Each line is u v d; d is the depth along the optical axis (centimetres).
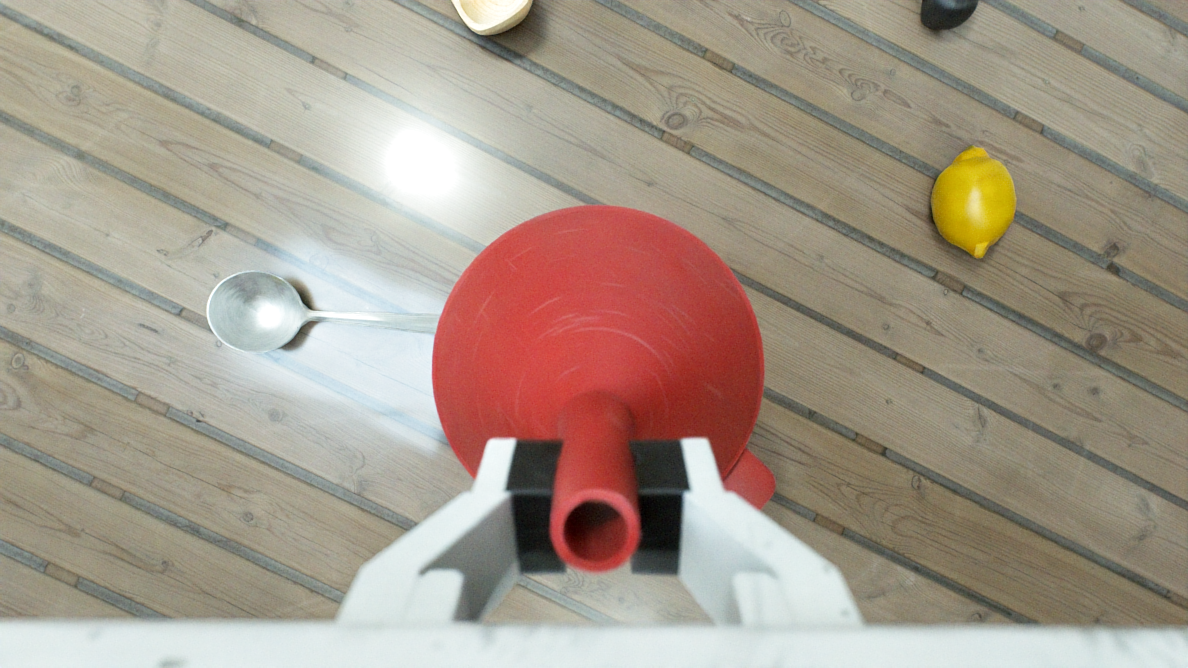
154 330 38.7
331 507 39.3
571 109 39.7
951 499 41.1
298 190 39.0
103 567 38.7
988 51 40.9
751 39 40.2
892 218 40.7
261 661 5.4
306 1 39.0
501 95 39.5
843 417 40.7
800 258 40.5
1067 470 41.4
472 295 18.2
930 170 40.8
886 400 40.8
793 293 40.5
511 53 39.5
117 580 38.7
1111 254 41.4
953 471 41.1
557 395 13.2
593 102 39.8
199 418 38.9
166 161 38.7
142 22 38.5
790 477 40.6
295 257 39.1
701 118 40.1
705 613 40.4
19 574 38.5
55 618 38.6
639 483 9.1
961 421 41.1
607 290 15.5
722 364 16.8
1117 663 5.2
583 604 40.1
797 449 40.6
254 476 39.1
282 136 39.0
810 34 40.4
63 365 38.5
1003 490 41.2
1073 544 41.5
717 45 40.1
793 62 40.4
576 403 12.1
